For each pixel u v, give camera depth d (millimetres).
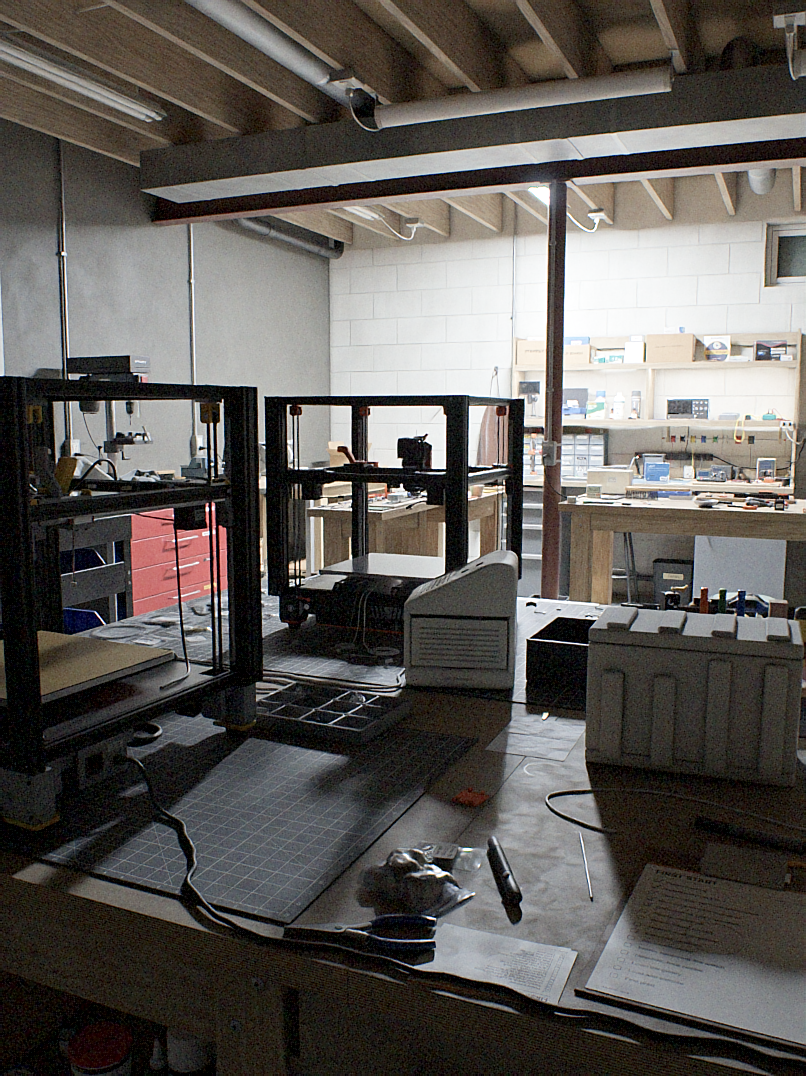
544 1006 807
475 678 1747
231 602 1489
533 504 6141
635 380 6488
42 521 1128
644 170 4208
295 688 1693
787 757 1292
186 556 4799
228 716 1513
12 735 1123
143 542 4476
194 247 5717
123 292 5148
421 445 2449
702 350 6283
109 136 4665
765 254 6099
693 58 3721
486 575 1718
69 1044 1426
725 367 5980
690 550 6479
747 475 6237
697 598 2089
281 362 6747
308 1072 975
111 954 1070
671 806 1241
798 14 2911
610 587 4844
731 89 3484
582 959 887
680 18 3331
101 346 5013
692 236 6216
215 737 1503
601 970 863
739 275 6127
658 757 1348
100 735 1244
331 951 902
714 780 1329
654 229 6309
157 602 4600
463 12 3547
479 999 826
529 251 6674
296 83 3989
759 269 6073
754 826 1177
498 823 1192
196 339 5793
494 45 3903
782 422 5867
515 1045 810
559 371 4517
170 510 4656
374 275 7182
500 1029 814
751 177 5291
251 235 6290
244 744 1471
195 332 5780
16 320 4455
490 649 1736
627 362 6255
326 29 3388
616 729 1366
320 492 2246
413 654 1760
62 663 1402
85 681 1312
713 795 1276
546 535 4632
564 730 1545
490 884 1034
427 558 2456
